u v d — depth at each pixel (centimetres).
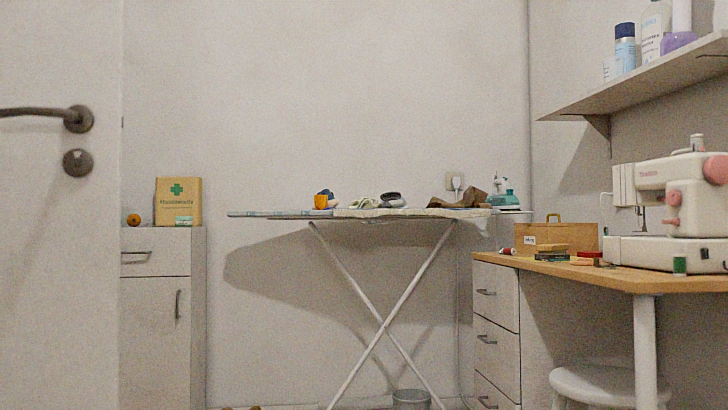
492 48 255.2
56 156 95.0
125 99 236.1
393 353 243.9
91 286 94.7
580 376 143.9
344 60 247.3
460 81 252.8
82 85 95.9
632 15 174.8
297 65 244.9
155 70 238.0
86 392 93.8
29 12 95.5
